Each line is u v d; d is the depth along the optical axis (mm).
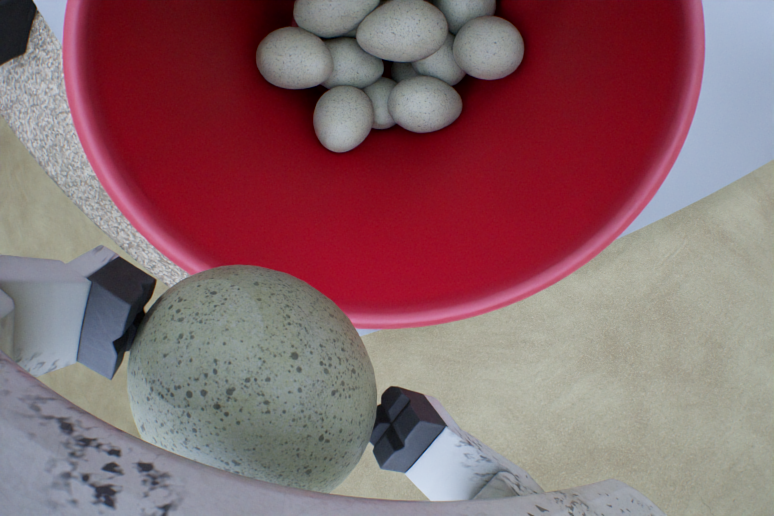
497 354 823
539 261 181
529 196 207
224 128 198
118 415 1150
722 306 523
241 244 181
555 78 193
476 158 264
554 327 783
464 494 63
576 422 604
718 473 318
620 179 146
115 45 84
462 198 248
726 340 475
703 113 379
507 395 737
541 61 205
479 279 199
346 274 211
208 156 179
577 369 681
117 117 104
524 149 225
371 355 1031
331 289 200
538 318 824
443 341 935
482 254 209
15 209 849
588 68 156
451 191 258
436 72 276
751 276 493
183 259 147
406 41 214
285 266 195
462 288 200
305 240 216
